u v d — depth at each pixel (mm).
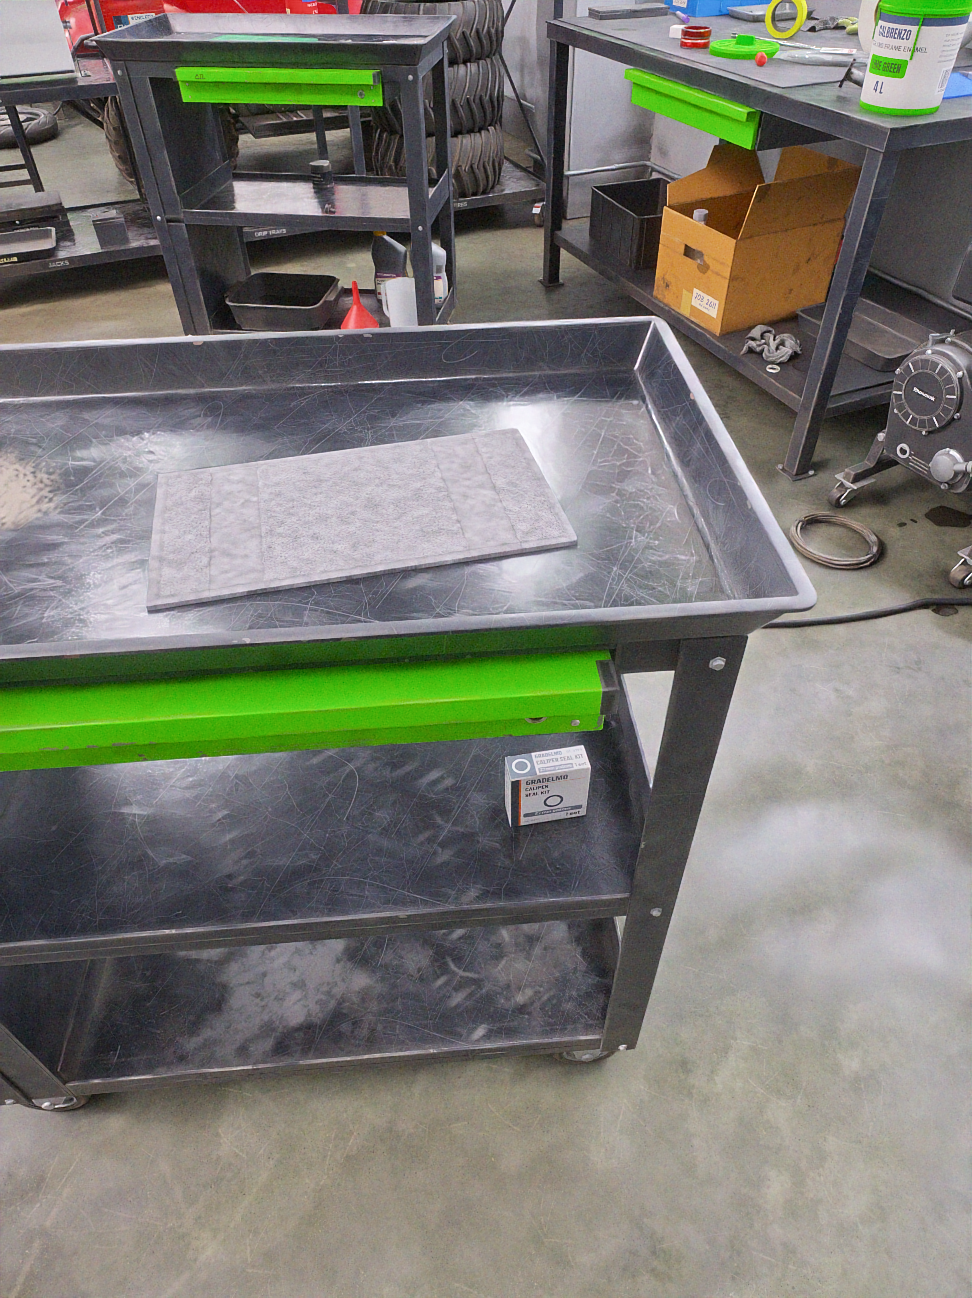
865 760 1595
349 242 3691
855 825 1491
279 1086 1188
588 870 869
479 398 825
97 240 3303
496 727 621
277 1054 1076
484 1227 1065
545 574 626
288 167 4555
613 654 598
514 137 4962
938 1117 1150
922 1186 1092
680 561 636
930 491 2245
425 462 733
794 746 1622
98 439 776
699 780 696
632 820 912
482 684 567
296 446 763
